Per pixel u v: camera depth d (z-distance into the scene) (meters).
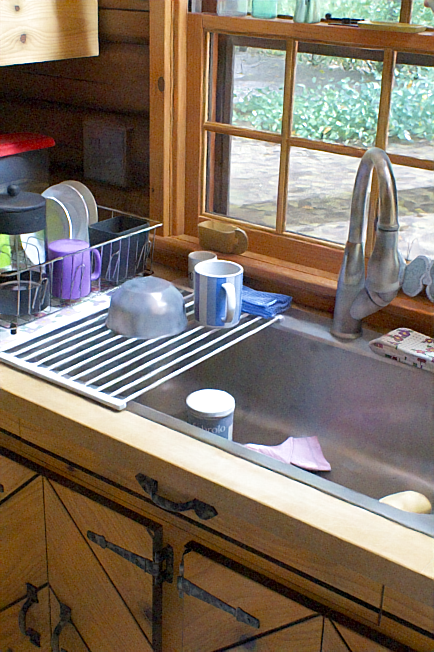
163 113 1.858
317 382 1.673
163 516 1.325
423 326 1.645
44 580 1.528
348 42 1.623
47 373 1.454
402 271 1.670
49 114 2.098
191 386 1.858
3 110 2.185
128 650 1.442
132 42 1.904
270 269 1.797
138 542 1.343
